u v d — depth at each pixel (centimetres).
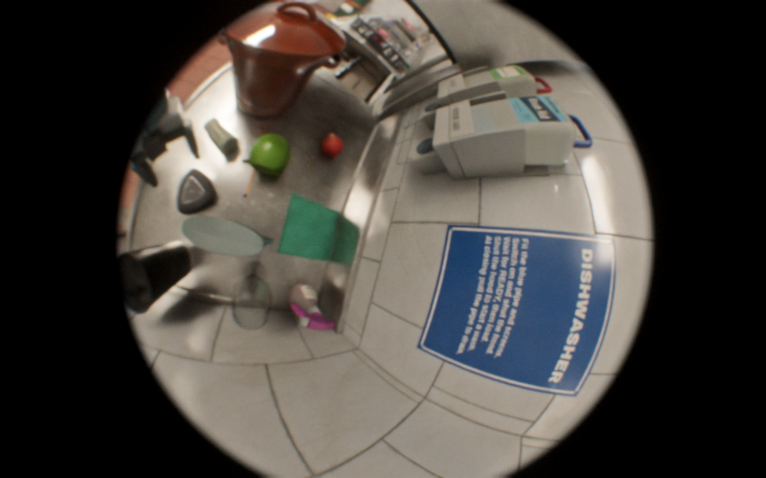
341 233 45.7
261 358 15.0
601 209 5.9
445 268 22.8
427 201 29.2
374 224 39.0
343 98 40.8
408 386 19.2
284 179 33.5
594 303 5.2
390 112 52.2
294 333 27.3
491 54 12.2
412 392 17.8
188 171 11.6
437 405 14.2
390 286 29.8
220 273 22.2
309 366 18.9
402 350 23.1
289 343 23.0
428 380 17.7
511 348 11.9
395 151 42.7
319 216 42.8
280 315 32.2
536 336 10.2
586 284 6.9
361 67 54.2
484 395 11.0
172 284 8.0
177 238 12.5
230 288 24.1
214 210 20.3
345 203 49.2
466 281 19.9
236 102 15.1
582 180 8.4
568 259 9.8
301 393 12.2
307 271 41.6
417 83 42.5
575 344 5.4
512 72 9.5
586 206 8.1
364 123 50.5
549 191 13.0
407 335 23.7
